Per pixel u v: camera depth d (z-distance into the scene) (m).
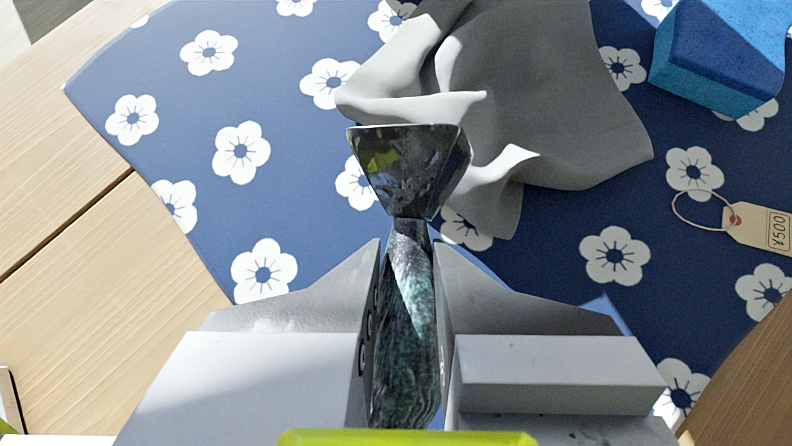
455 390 0.072
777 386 0.190
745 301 0.201
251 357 0.068
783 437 0.183
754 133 0.228
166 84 0.252
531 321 0.078
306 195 0.226
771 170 0.221
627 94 0.239
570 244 0.213
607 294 0.204
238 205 0.226
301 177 0.230
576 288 0.206
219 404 0.060
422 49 0.230
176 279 0.215
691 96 0.230
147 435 0.056
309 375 0.065
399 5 0.265
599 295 0.204
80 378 0.202
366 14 0.263
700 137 0.229
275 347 0.070
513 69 0.236
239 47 0.259
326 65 0.252
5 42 1.197
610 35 0.252
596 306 0.203
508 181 0.222
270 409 0.059
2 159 0.241
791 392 0.189
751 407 0.187
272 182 0.230
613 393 0.063
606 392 0.063
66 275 0.218
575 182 0.202
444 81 0.225
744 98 0.214
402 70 0.233
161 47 0.261
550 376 0.064
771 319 0.199
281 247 0.218
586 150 0.220
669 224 0.214
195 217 0.224
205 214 0.225
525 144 0.226
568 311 0.081
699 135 0.229
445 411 0.090
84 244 0.223
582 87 0.240
